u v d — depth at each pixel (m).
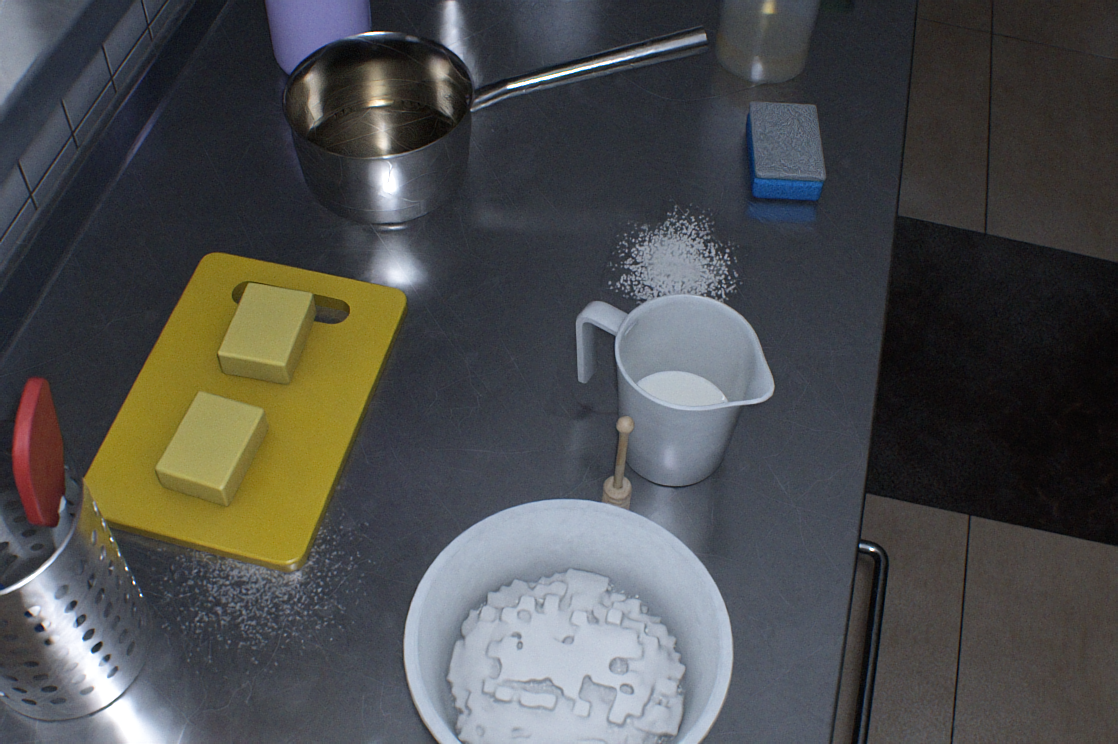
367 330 1.008
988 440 2.074
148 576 0.888
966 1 2.783
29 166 1.041
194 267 1.060
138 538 0.906
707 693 0.768
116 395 0.980
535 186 1.128
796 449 0.971
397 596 0.887
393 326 1.011
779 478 0.955
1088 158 2.491
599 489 0.944
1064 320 2.234
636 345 0.927
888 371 2.152
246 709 0.833
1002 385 2.142
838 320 1.048
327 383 0.976
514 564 0.852
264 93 1.192
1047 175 2.455
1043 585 1.915
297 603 0.881
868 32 1.276
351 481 0.941
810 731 0.836
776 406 0.994
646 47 1.077
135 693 0.835
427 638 0.791
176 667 0.848
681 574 0.815
